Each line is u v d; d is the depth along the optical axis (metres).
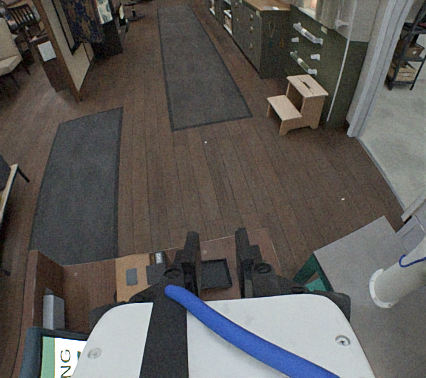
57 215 1.798
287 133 2.210
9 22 4.074
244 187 1.877
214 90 2.674
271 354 0.054
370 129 2.217
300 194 1.811
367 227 0.735
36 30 5.994
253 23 2.455
